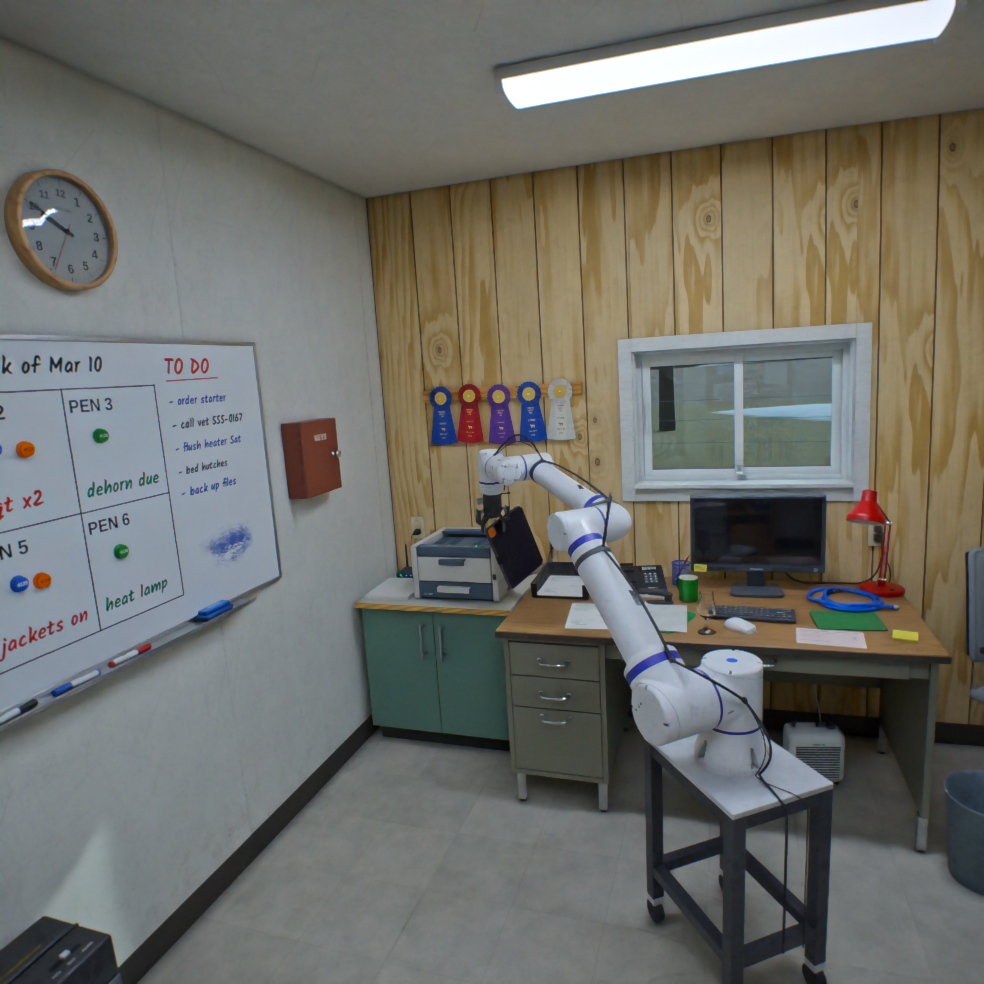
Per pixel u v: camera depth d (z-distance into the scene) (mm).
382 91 2104
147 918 2023
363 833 2614
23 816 1662
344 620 3125
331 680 3016
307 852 2522
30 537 1679
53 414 1741
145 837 2024
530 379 3239
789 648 2276
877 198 2676
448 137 2553
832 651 2234
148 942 2021
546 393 3209
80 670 1809
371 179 3025
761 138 2775
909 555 2868
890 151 2634
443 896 2267
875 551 2906
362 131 2433
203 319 2279
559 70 1937
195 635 2235
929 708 2210
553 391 3185
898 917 2047
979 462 2727
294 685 2754
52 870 1732
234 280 2426
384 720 3237
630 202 2963
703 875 2286
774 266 2834
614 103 2315
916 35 1753
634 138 2687
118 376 1934
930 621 2886
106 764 1899
